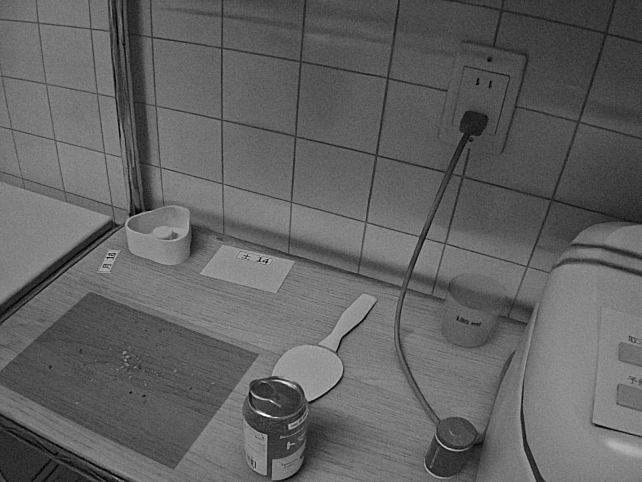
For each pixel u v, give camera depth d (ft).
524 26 1.763
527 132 1.961
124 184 2.849
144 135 2.619
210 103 2.385
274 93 2.248
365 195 2.360
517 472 1.244
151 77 2.420
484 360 2.128
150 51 2.345
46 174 3.043
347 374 2.031
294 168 2.415
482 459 1.585
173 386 1.923
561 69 1.795
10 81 2.755
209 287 2.355
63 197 3.094
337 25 1.997
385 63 2.014
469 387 2.015
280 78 2.201
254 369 2.017
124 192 2.882
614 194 1.960
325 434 1.814
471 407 1.941
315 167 2.374
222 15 2.134
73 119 2.733
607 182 1.946
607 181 1.944
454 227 2.288
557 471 1.084
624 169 1.896
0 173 3.207
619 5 1.609
